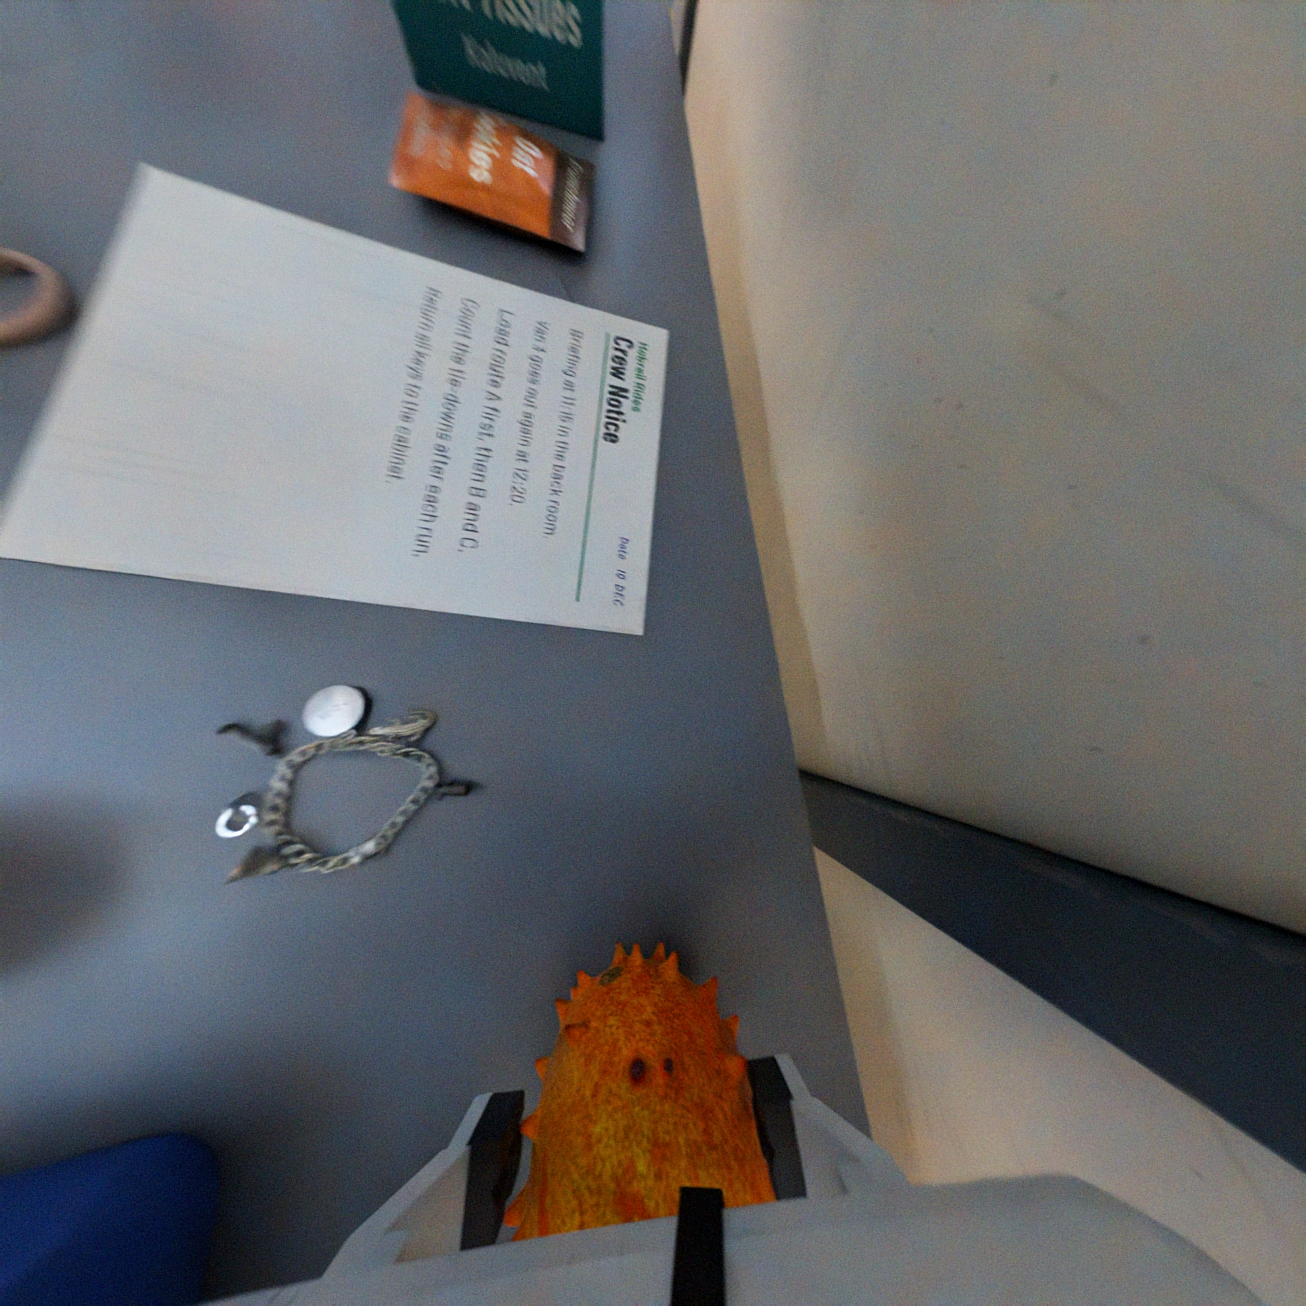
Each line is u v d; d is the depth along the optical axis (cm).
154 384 15.8
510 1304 5.5
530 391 19.2
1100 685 11.9
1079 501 11.9
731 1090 10.1
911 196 16.5
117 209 16.9
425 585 16.5
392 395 17.7
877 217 18.2
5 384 15.0
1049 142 12.1
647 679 17.9
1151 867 11.3
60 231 16.3
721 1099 9.8
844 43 19.5
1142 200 10.4
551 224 19.7
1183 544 10.1
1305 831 9.0
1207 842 10.3
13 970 12.3
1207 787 10.2
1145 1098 12.2
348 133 19.7
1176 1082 10.7
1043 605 13.0
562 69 20.6
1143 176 10.4
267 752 14.1
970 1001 17.5
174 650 14.5
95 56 17.8
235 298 17.1
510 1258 6.0
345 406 17.2
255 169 18.4
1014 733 14.3
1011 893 14.1
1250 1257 10.8
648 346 21.1
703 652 18.8
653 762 17.3
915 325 16.7
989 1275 5.4
